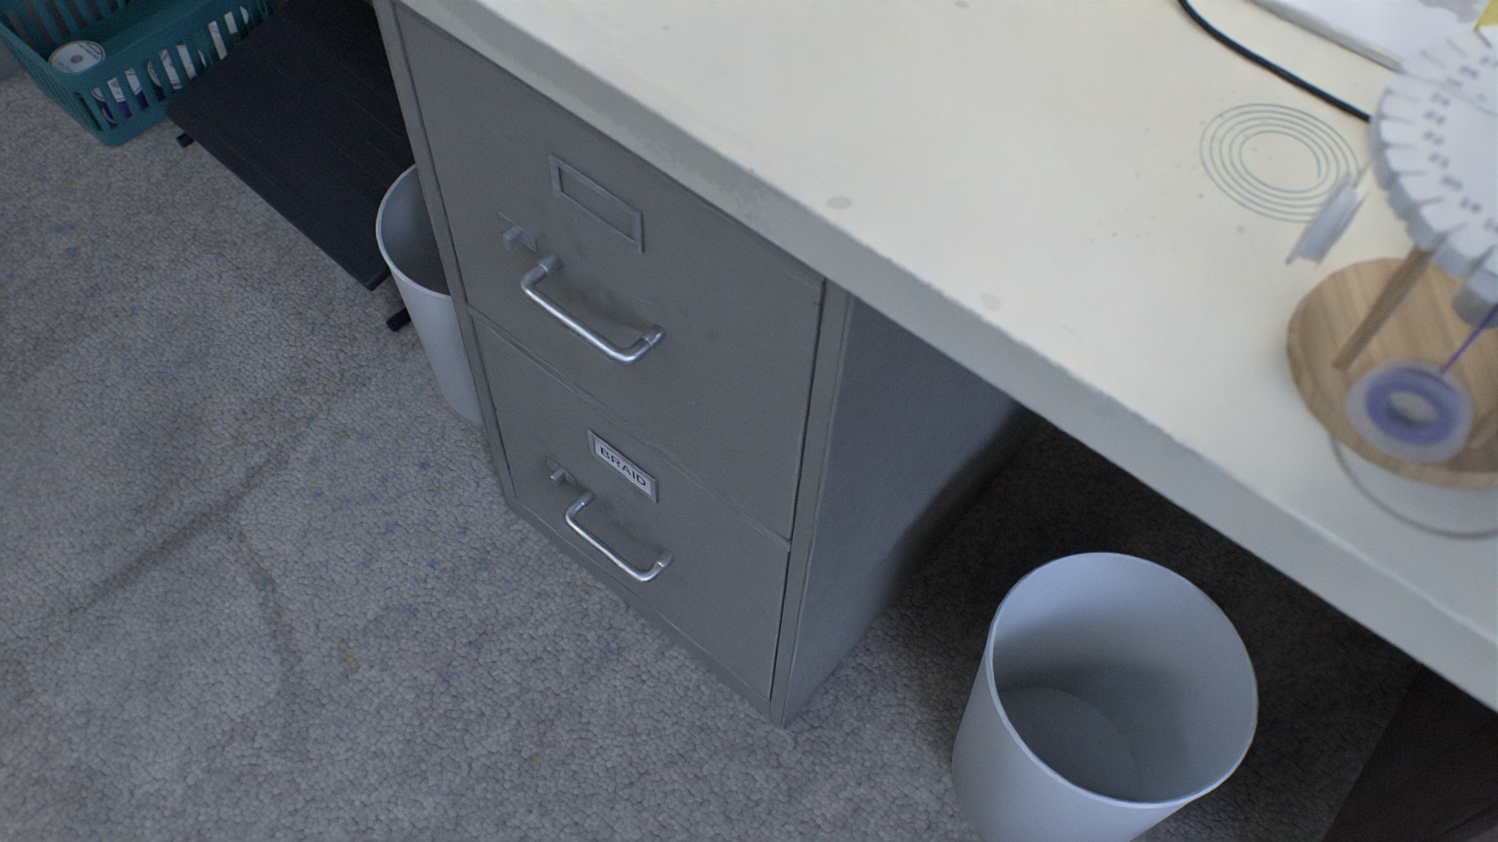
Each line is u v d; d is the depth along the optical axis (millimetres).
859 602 1158
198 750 1196
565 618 1280
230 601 1279
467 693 1234
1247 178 619
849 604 1125
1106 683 1204
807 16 674
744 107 635
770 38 664
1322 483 525
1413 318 559
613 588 1283
